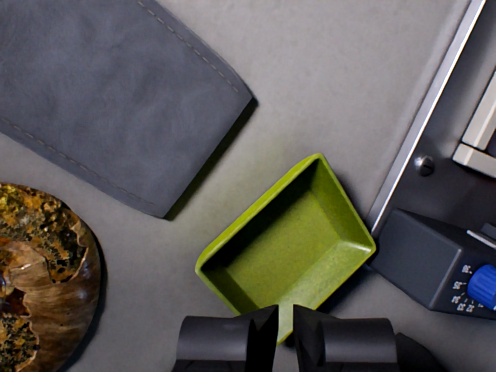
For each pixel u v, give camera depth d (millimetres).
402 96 362
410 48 350
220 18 285
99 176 277
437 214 405
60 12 241
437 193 397
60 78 251
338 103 340
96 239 297
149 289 325
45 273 277
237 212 334
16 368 289
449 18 356
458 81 366
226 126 301
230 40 292
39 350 291
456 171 398
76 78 254
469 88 373
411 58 354
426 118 366
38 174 270
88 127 265
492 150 408
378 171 376
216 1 280
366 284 413
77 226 284
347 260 370
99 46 253
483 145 382
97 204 291
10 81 242
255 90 310
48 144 259
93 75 257
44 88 249
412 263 359
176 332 346
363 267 389
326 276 369
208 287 345
